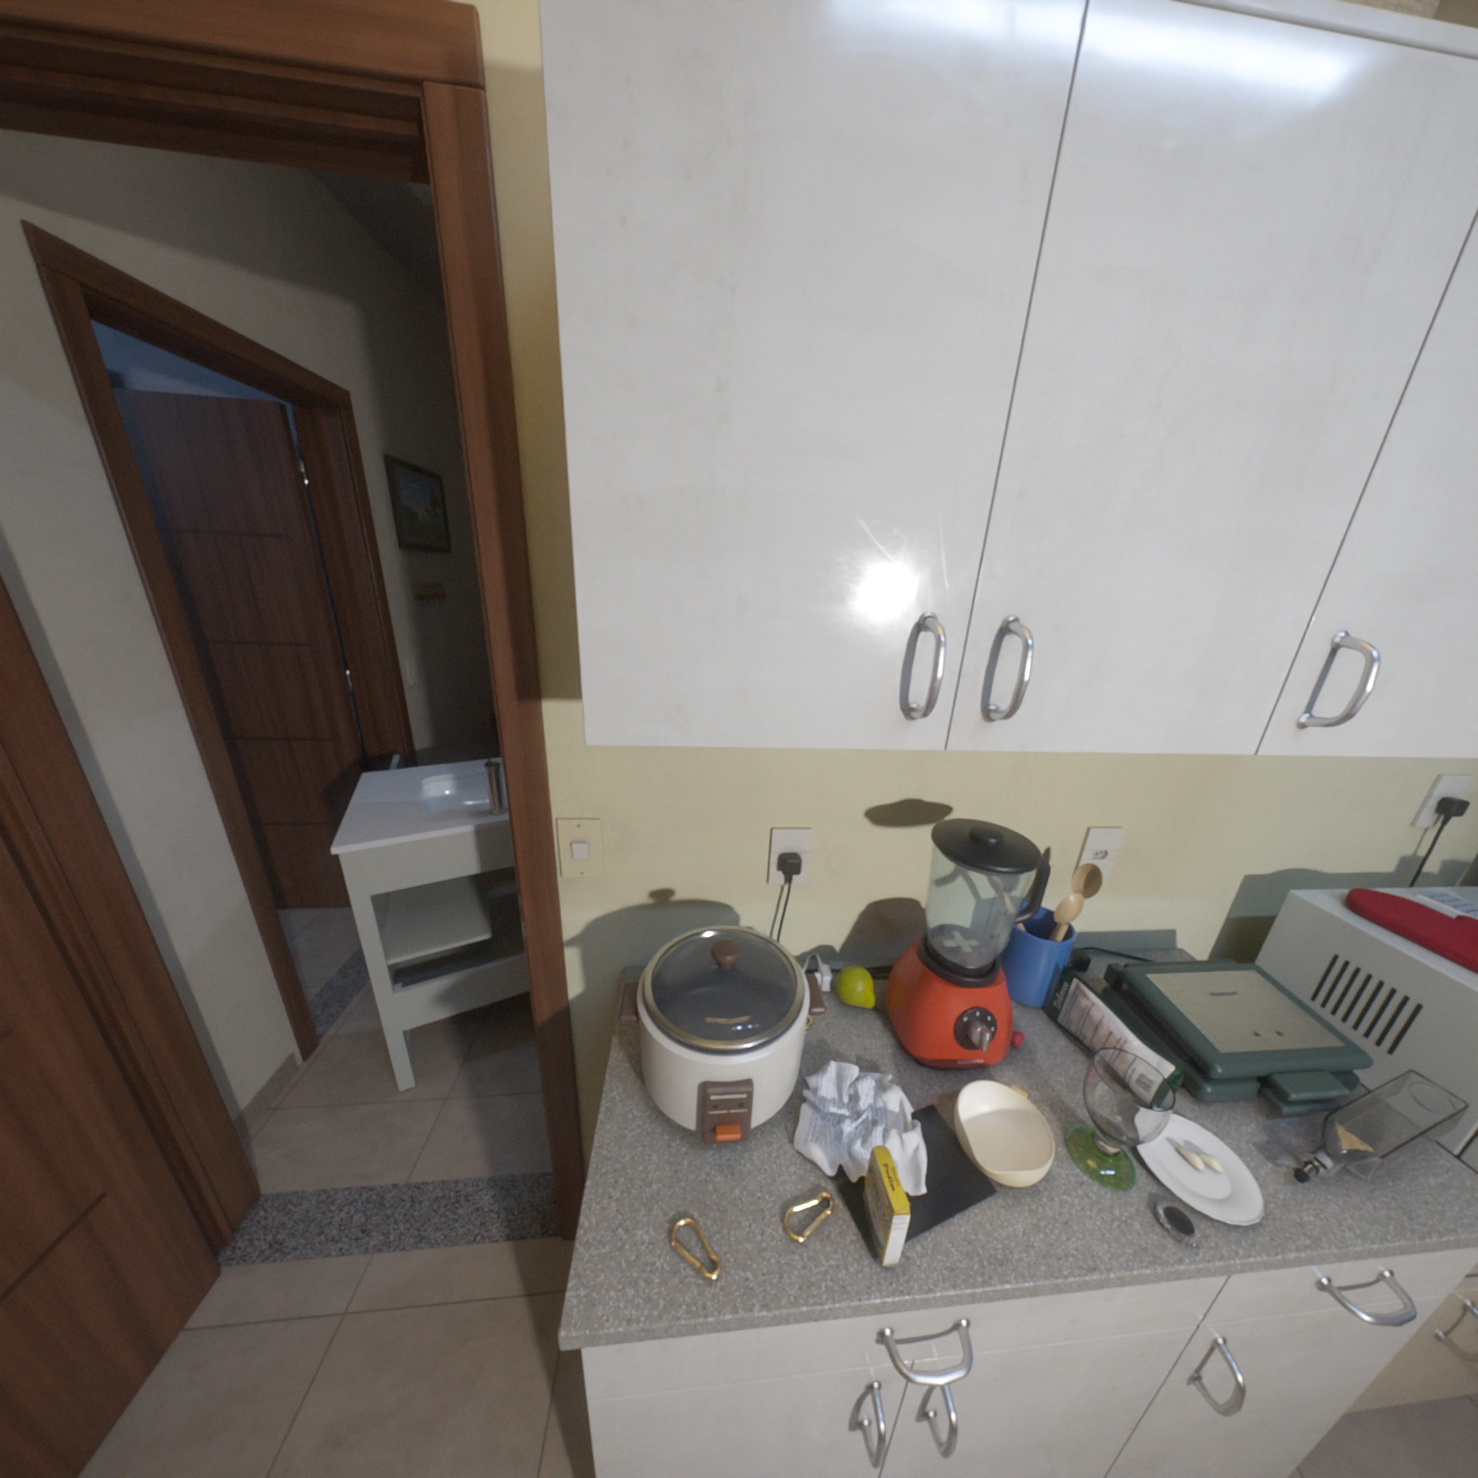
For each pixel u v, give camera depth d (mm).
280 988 1565
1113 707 571
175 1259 1060
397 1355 1064
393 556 2133
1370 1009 864
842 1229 604
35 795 856
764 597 493
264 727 2091
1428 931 840
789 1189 641
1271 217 428
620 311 406
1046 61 381
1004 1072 811
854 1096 747
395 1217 1286
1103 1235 611
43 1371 850
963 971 784
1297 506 514
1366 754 628
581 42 353
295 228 1594
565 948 977
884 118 383
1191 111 399
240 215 1403
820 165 388
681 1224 598
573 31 351
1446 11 501
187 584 1891
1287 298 450
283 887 2339
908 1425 684
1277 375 471
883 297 420
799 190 392
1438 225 442
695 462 448
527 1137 1482
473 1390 1024
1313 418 487
